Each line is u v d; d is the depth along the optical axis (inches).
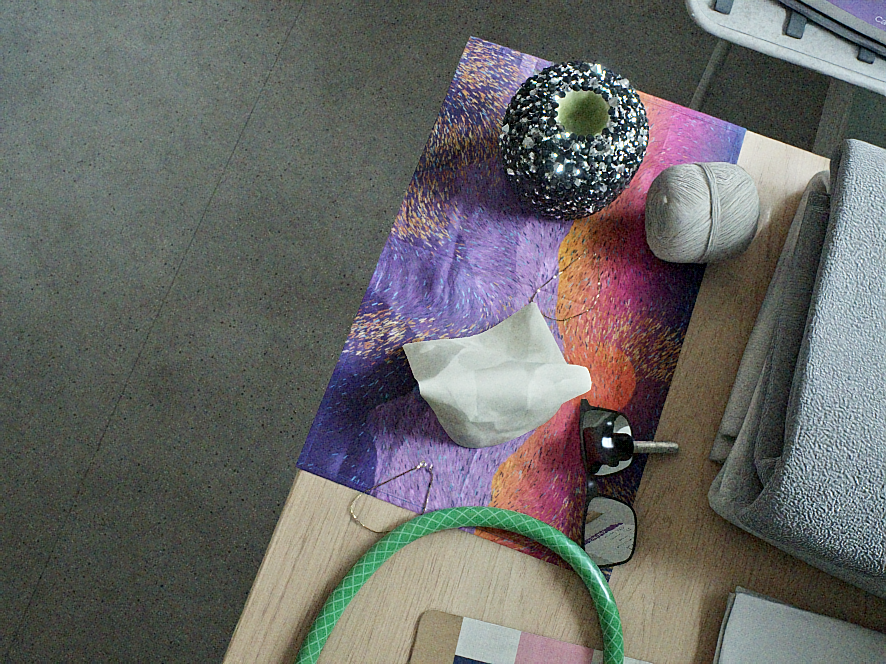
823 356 21.03
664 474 25.38
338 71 65.57
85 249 62.05
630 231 27.16
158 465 58.35
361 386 25.93
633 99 24.04
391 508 25.11
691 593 24.56
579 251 26.99
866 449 20.06
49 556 56.83
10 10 66.87
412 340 26.28
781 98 65.26
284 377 59.86
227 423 59.06
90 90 65.14
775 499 20.47
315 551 24.80
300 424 59.08
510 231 27.14
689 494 25.24
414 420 25.70
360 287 61.44
